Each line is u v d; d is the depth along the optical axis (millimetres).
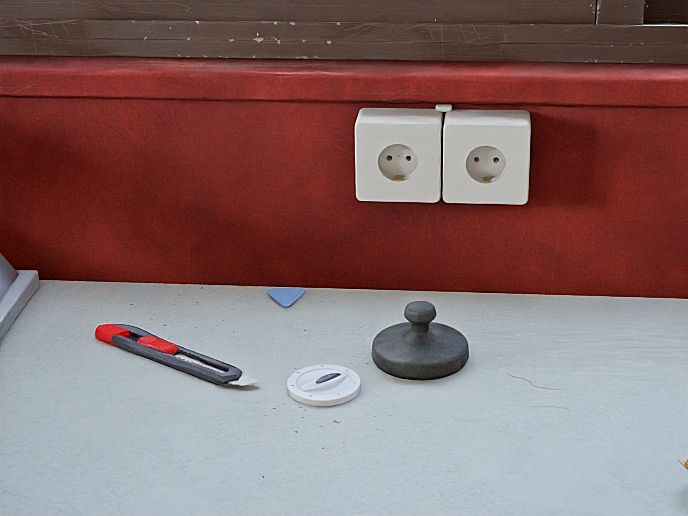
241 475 1136
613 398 1235
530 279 1505
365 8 1456
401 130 1409
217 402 1241
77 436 1195
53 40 1494
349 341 1339
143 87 1451
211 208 1510
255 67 1450
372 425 1201
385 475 1132
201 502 1103
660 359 1296
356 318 1382
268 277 1536
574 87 1404
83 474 1142
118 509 1097
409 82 1419
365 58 1466
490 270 1505
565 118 1430
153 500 1107
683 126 1420
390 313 1390
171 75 1443
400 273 1518
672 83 1392
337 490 1114
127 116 1479
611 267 1490
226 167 1490
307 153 1474
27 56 1500
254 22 1463
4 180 1523
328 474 1135
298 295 1422
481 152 1423
